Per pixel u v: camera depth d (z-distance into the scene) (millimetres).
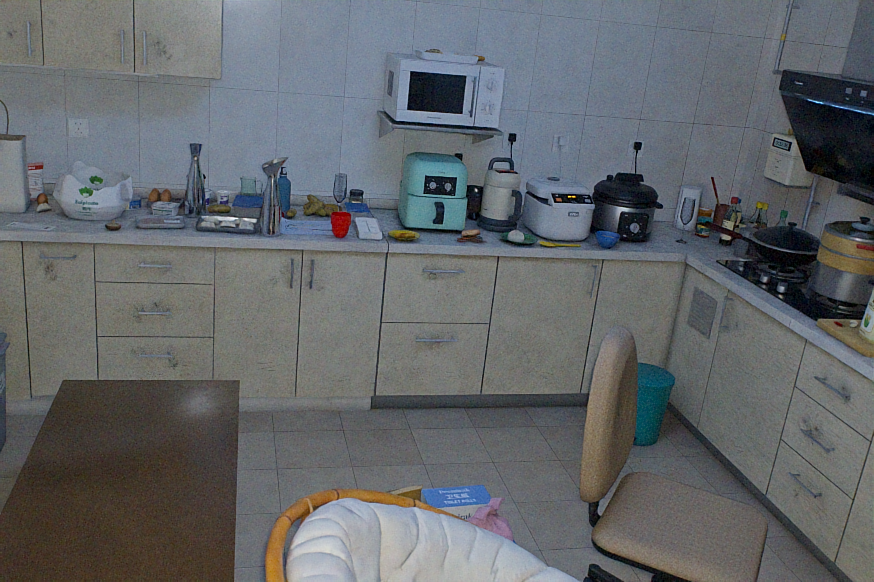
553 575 2034
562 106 4174
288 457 3465
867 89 3149
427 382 3875
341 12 3794
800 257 3577
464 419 3934
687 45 4210
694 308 3883
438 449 3650
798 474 3162
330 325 3674
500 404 4089
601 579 2776
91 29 3304
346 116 3956
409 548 1857
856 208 3706
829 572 3098
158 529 2227
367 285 3649
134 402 2857
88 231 3315
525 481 3477
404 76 3563
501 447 3722
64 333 3428
